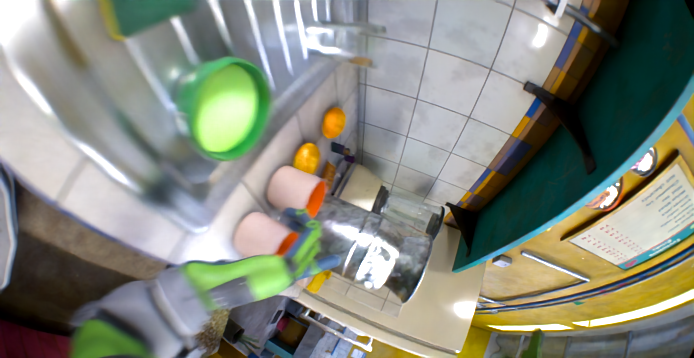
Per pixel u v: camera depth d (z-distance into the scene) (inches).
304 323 157.71
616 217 13.97
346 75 19.40
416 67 18.47
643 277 13.14
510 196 21.82
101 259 26.03
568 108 12.02
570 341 64.41
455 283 32.53
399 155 29.91
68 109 2.89
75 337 2.50
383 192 28.97
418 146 26.77
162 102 6.05
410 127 24.96
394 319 30.73
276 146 13.71
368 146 31.56
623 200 12.18
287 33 10.40
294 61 12.08
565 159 12.52
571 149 11.81
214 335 47.85
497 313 74.59
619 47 4.88
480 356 126.50
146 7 3.23
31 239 11.77
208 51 6.87
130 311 4.17
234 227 12.44
